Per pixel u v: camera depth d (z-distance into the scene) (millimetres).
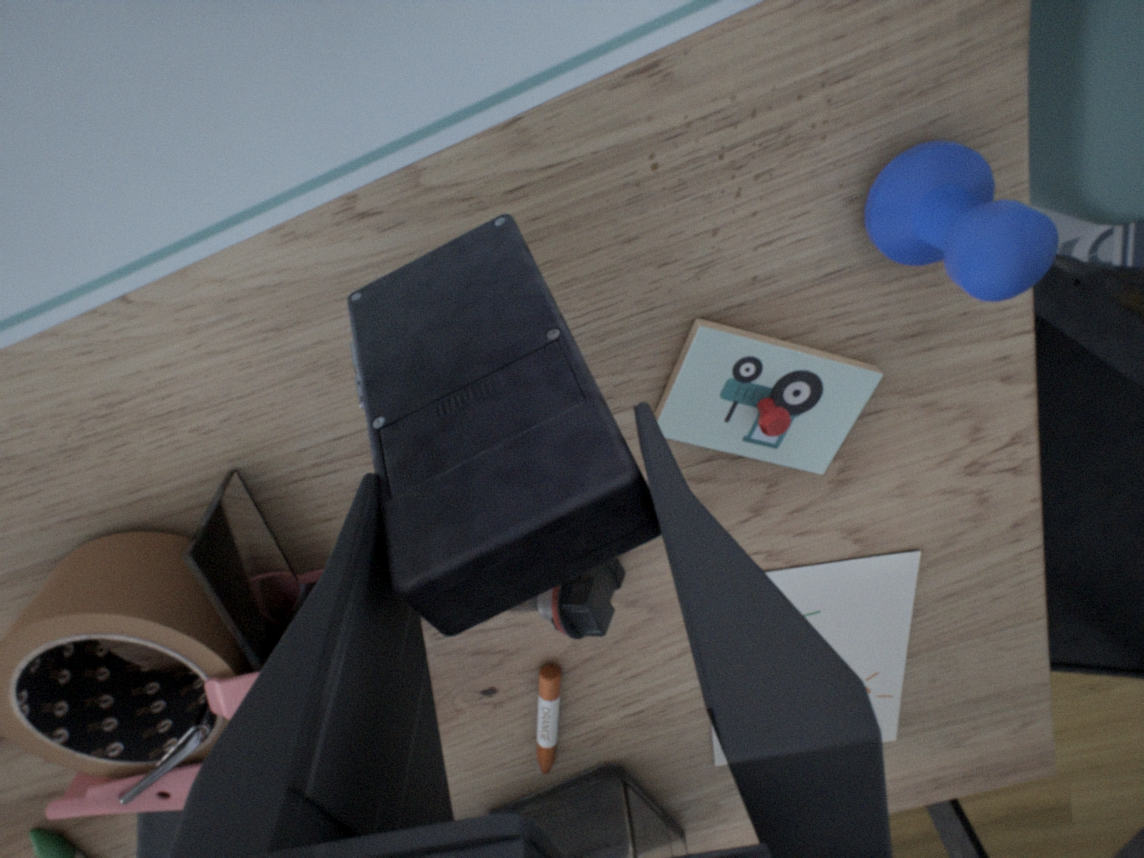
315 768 131
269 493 335
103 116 249
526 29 242
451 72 247
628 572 374
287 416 315
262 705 137
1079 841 1966
